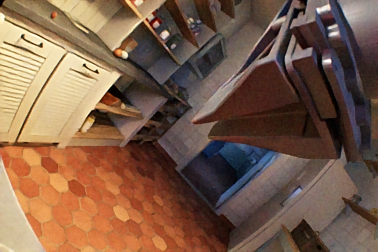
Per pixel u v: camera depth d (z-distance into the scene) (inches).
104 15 50.00
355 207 60.49
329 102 2.40
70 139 58.40
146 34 71.11
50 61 30.40
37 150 45.37
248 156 387.88
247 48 124.58
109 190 62.30
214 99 4.91
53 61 31.04
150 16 52.86
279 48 2.48
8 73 23.60
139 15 48.39
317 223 77.13
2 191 4.47
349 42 2.23
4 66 21.88
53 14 23.88
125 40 58.38
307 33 1.99
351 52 2.16
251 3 104.41
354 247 48.58
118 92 71.94
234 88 3.31
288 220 80.77
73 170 54.12
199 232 87.57
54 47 28.79
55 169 47.42
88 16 45.86
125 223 55.86
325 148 3.13
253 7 106.92
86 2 41.21
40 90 34.95
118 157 84.33
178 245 67.08
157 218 71.84
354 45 2.18
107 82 51.10
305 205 79.35
